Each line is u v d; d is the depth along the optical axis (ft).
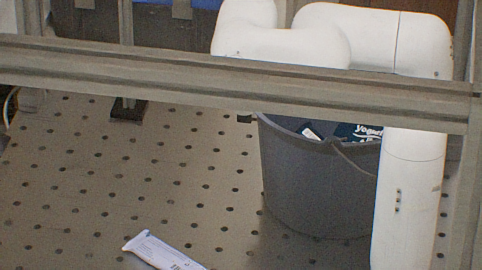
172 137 7.912
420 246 5.675
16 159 7.728
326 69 4.546
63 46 4.637
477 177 4.608
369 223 7.185
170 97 4.585
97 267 7.023
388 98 4.436
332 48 5.404
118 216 7.346
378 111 4.498
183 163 7.732
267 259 7.090
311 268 7.040
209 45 9.996
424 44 5.460
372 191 7.014
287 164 6.972
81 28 10.076
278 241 7.203
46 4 10.556
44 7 10.520
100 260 7.066
